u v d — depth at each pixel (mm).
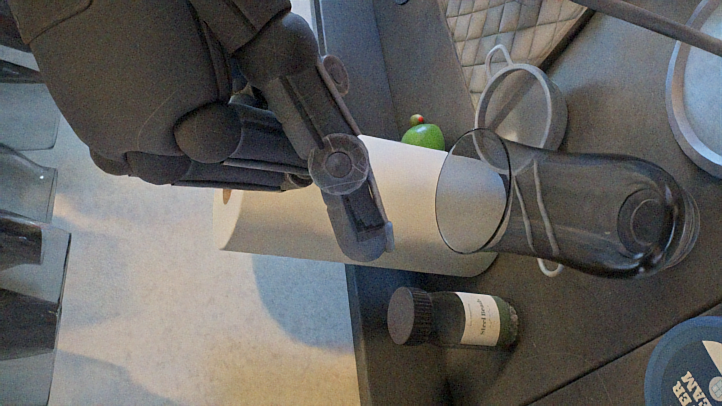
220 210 513
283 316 580
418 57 752
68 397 467
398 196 499
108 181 586
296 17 136
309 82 136
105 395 479
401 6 820
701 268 368
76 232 544
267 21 131
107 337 504
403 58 790
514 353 512
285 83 134
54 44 132
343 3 880
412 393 566
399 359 580
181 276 561
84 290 518
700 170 379
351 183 137
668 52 414
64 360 481
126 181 594
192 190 619
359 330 582
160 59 124
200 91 128
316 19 858
